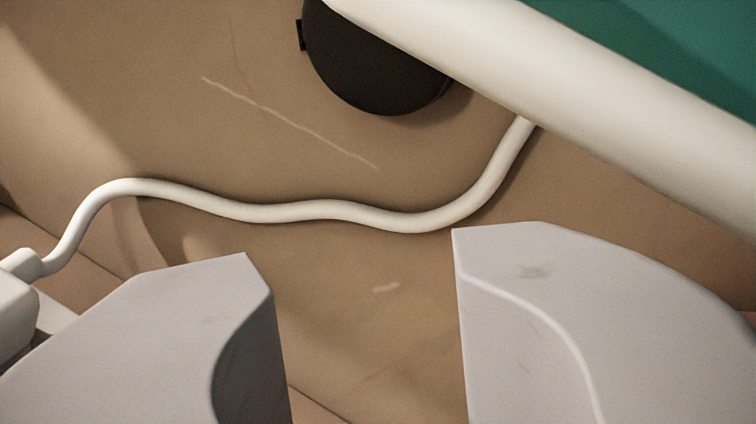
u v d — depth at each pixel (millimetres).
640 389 111
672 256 365
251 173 420
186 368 124
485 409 148
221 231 435
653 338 119
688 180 172
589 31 209
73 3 424
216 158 424
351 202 403
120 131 437
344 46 369
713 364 113
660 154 172
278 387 147
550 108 176
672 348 117
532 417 136
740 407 107
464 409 420
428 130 384
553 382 128
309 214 408
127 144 438
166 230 446
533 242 156
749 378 111
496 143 375
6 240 461
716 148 170
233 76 407
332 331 432
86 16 424
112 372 126
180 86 418
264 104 406
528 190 377
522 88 177
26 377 128
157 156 434
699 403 108
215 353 127
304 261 425
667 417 106
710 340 118
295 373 447
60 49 434
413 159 390
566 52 175
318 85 394
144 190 435
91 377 126
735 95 203
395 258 408
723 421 105
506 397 141
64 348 136
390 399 432
